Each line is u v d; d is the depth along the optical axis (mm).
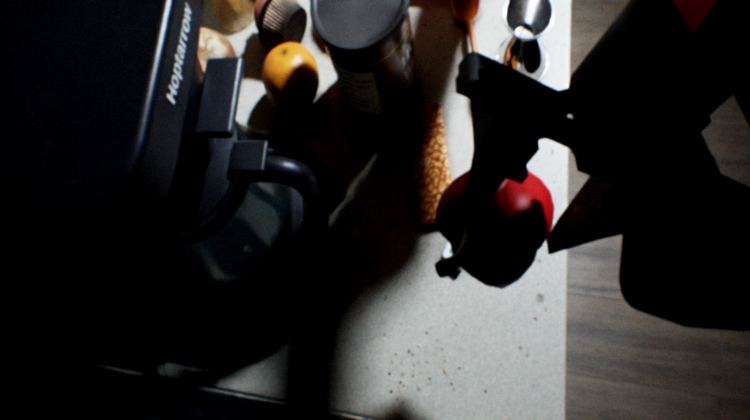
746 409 1237
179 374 560
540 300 512
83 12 294
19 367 562
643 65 213
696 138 204
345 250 566
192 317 530
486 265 329
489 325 515
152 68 274
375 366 524
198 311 530
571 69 1577
